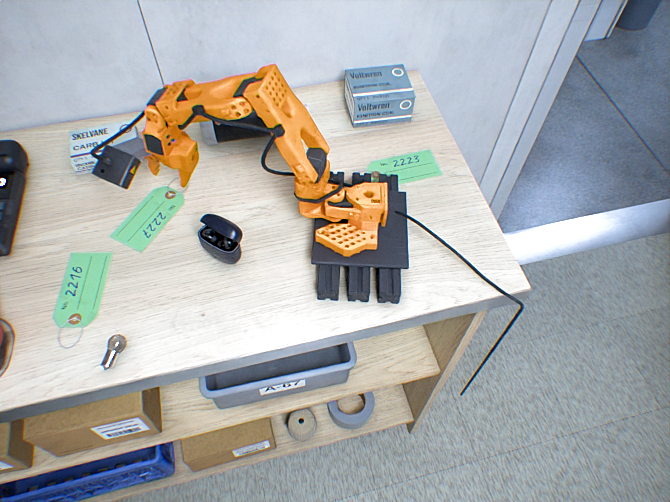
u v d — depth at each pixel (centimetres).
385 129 92.6
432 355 114.7
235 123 60.0
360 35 92.5
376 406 146.6
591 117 229.9
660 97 238.3
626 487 148.2
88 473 135.1
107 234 78.9
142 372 67.6
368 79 90.9
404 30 94.0
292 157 62.6
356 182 81.8
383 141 91.0
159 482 134.4
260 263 76.9
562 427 156.8
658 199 205.7
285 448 139.8
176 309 72.5
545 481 148.4
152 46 85.7
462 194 85.1
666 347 171.7
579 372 166.2
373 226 73.0
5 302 72.4
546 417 158.2
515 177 140.0
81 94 88.1
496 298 75.5
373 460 150.2
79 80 85.9
